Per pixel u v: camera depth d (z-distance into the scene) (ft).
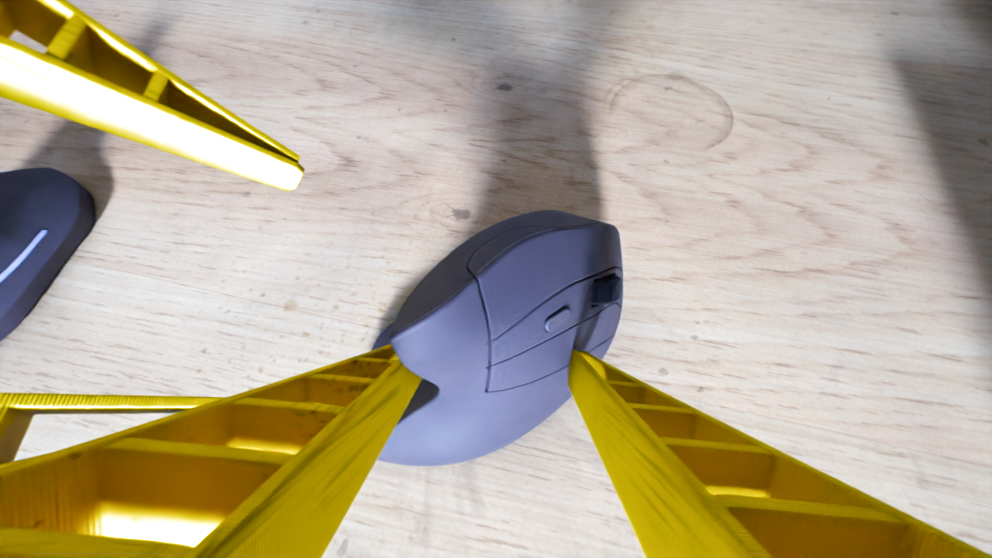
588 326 0.319
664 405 0.210
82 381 0.454
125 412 0.180
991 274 0.469
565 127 0.625
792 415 0.403
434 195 0.568
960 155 0.561
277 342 0.467
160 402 0.171
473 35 0.761
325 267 0.516
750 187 0.550
